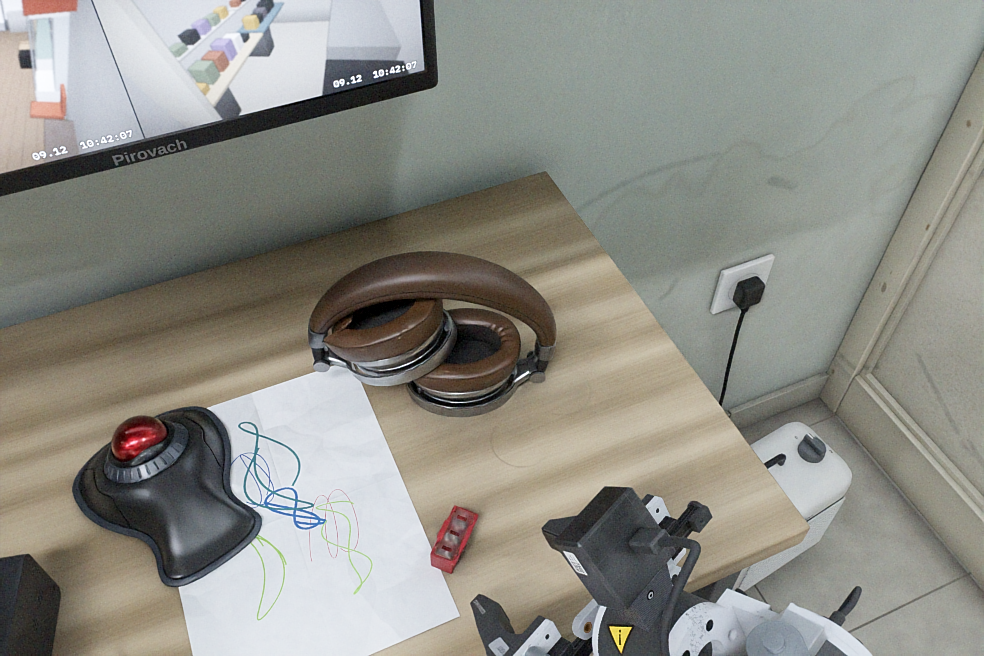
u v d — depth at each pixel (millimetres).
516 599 589
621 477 650
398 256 603
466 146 837
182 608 586
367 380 649
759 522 626
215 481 632
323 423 681
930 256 1267
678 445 668
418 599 589
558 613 583
